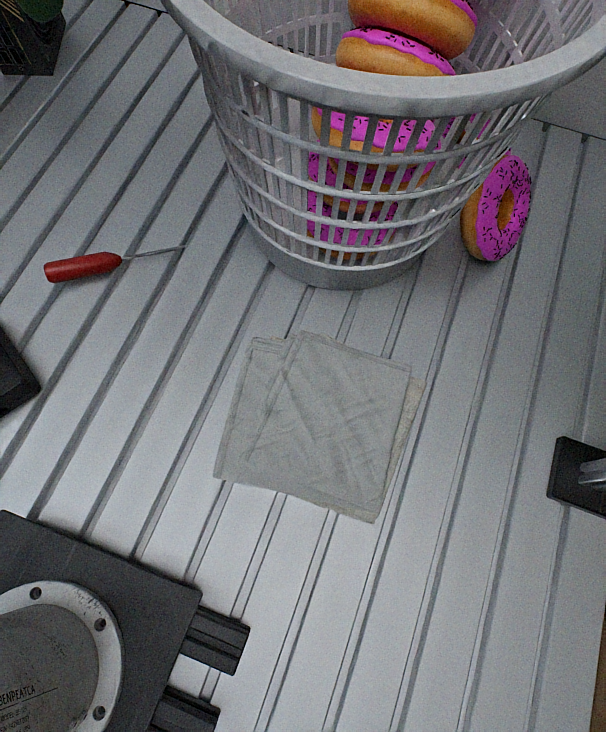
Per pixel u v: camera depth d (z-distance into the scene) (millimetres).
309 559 396
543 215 527
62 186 524
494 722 359
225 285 485
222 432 431
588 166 554
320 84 218
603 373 462
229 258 510
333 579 391
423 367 459
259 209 395
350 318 489
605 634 633
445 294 488
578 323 480
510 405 448
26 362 450
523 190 466
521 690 367
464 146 278
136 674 333
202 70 297
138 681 332
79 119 564
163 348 459
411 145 266
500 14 372
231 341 465
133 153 543
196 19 230
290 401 434
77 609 338
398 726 365
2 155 537
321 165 293
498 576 398
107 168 534
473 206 435
